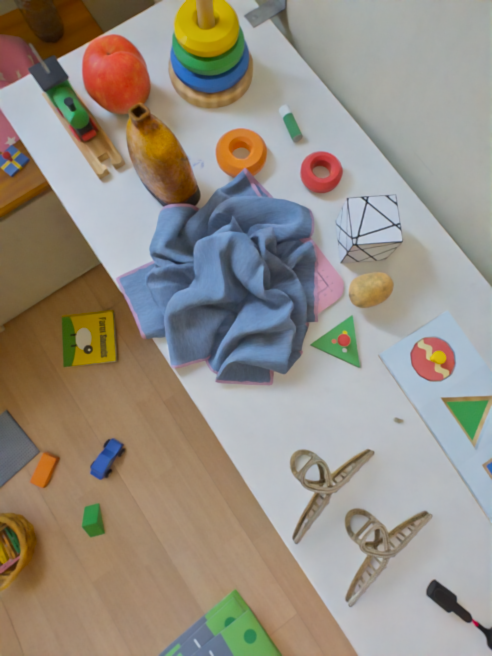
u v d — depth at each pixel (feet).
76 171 1.670
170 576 3.244
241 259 1.411
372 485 1.455
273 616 3.199
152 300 1.567
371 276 1.449
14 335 3.590
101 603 3.201
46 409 3.475
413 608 1.382
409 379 1.495
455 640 1.368
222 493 3.365
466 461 1.443
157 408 3.487
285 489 1.449
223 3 1.524
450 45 1.267
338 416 1.499
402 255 1.620
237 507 3.347
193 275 1.523
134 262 1.600
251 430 1.485
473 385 1.494
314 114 1.734
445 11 1.232
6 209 2.354
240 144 1.665
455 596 1.361
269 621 3.191
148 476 3.384
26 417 3.460
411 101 1.522
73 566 3.248
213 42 1.495
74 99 1.530
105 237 1.618
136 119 1.295
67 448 3.418
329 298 1.571
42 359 3.554
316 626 3.189
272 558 3.278
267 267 1.417
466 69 1.264
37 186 2.368
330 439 1.483
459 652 1.363
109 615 3.186
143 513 3.330
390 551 1.328
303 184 1.672
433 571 1.404
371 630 1.368
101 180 1.664
